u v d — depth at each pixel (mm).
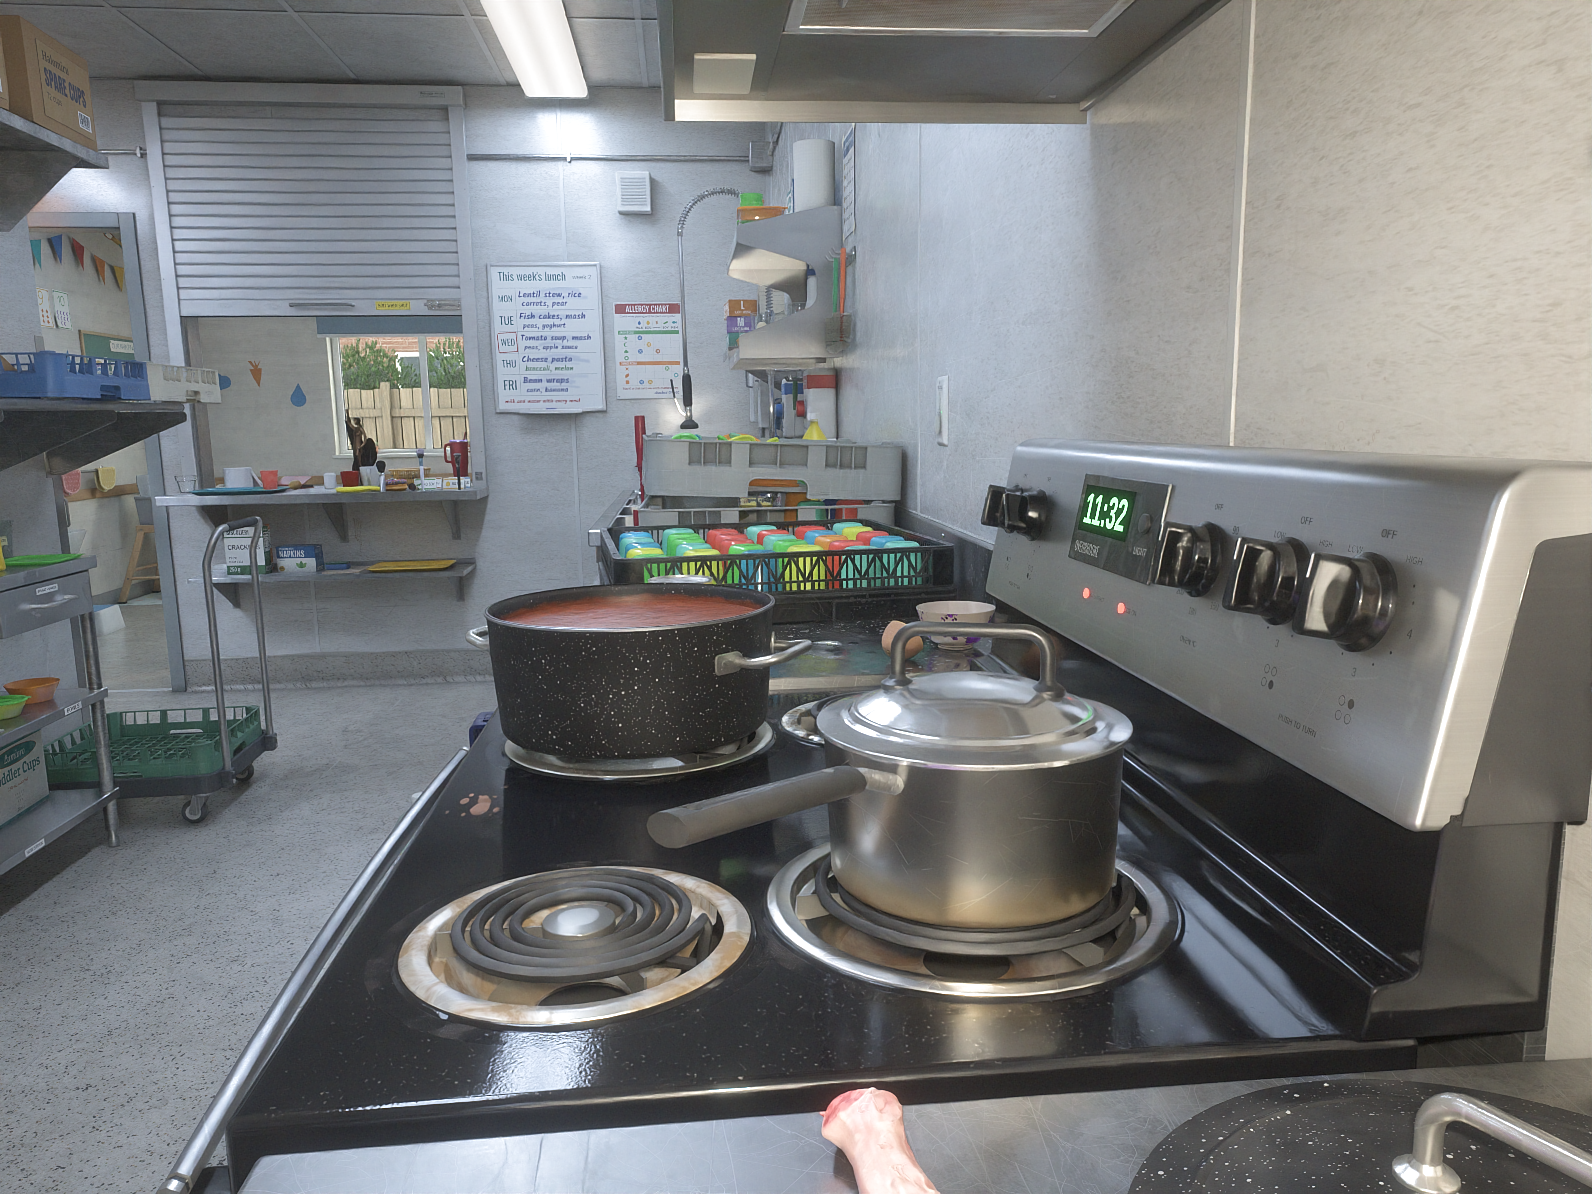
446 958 658
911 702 661
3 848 2869
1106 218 1162
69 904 2939
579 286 5158
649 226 5158
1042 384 1383
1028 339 1433
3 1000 2454
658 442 2132
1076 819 625
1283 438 833
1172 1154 444
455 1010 577
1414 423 685
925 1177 421
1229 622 722
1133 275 1097
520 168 5064
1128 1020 563
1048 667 672
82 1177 1871
